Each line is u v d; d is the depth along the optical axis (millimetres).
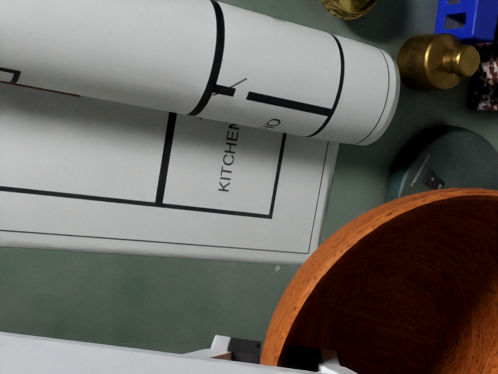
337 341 226
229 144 546
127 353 145
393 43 610
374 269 223
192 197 537
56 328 501
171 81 444
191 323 555
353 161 609
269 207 574
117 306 521
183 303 549
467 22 591
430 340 236
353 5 560
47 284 492
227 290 567
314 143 585
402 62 606
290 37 484
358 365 230
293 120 503
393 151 630
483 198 179
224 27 454
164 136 517
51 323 499
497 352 232
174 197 530
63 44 403
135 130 506
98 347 147
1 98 457
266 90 475
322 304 216
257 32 468
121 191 508
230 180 551
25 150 470
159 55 431
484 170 657
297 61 481
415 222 208
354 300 225
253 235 570
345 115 515
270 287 587
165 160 521
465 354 236
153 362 142
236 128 546
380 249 217
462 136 639
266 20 482
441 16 621
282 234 584
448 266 227
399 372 235
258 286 581
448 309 234
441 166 629
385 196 634
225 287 565
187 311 552
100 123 492
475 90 656
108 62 420
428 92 639
